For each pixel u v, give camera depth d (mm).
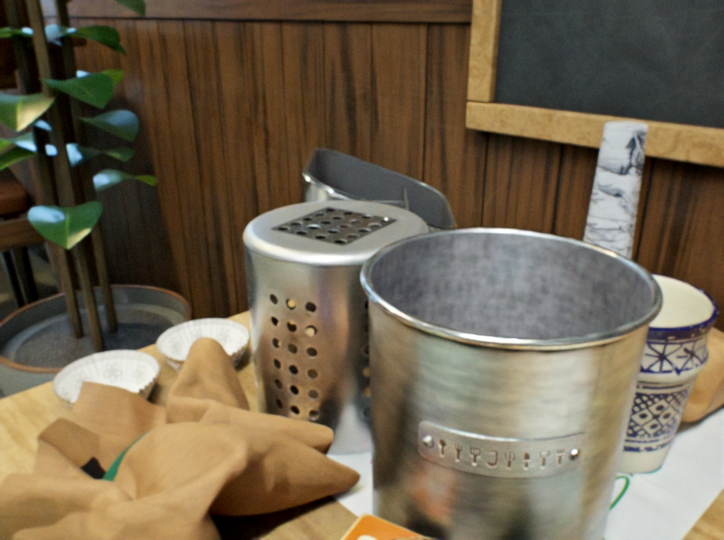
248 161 1107
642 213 627
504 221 749
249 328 584
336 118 912
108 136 1511
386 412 307
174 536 291
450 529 300
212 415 349
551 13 628
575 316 364
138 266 1599
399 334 280
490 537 294
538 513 288
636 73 585
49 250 1296
